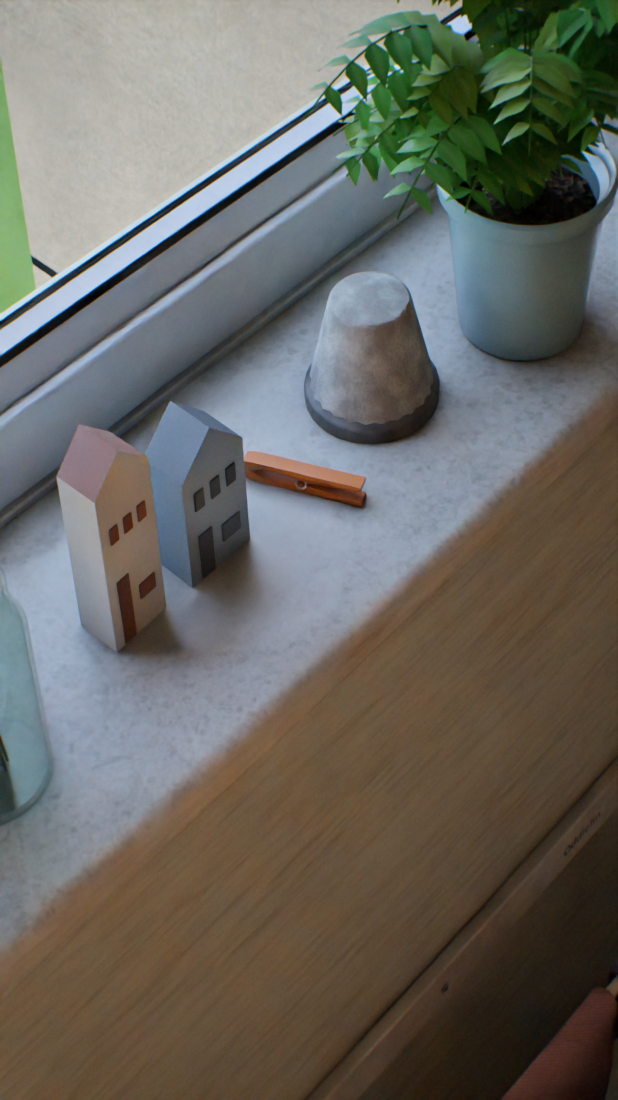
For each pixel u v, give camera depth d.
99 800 0.849
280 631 0.916
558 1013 1.525
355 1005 1.181
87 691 0.895
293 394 1.041
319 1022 1.148
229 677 0.897
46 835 0.836
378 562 0.946
